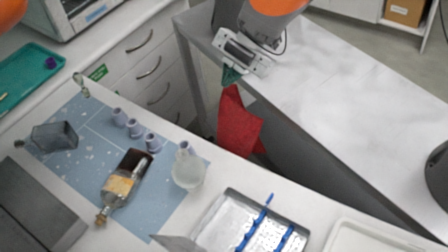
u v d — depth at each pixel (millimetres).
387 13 2460
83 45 1157
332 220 705
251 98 1855
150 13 1306
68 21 1124
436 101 1000
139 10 1310
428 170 810
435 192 767
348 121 954
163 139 864
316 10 2766
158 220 704
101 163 807
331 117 966
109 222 697
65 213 660
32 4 1075
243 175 790
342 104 1001
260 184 772
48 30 1138
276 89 1049
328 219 707
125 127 892
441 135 908
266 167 1544
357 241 666
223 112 822
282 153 1482
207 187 767
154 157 824
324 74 1093
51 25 1086
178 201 739
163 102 1580
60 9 1080
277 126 1591
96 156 822
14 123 911
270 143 1522
